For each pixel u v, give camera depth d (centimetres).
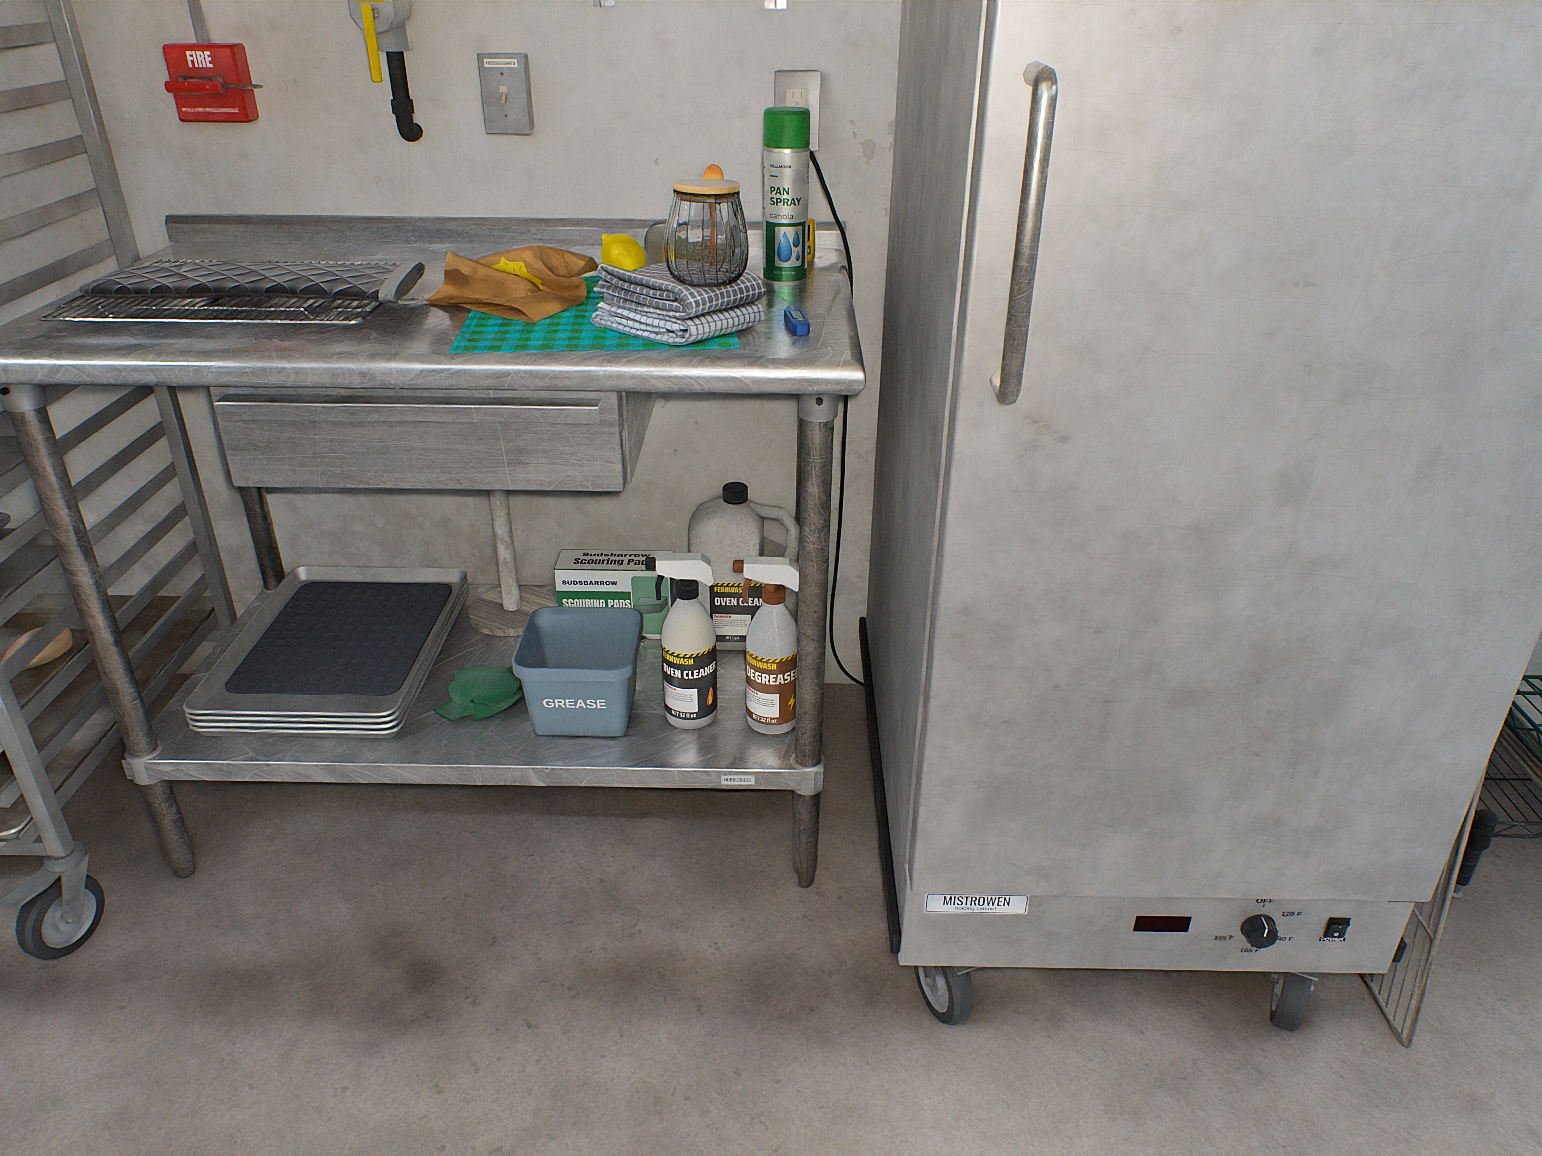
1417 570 112.4
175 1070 149.4
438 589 204.2
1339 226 95.9
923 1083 148.5
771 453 204.3
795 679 170.0
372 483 144.3
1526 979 164.4
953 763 125.4
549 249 154.2
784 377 132.7
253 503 201.7
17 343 136.1
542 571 217.4
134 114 177.2
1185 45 89.2
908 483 142.0
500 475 143.4
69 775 167.4
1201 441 105.9
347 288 145.5
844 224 181.5
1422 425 104.7
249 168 181.0
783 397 199.0
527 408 135.7
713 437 203.0
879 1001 160.1
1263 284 98.5
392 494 209.6
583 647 182.1
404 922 172.4
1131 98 91.1
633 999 160.0
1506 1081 149.5
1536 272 97.6
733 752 169.7
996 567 112.9
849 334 142.1
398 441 141.3
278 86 174.8
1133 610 115.2
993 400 104.2
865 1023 156.8
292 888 178.4
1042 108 86.4
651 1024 156.4
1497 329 100.1
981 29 93.8
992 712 121.9
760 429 202.0
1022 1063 151.3
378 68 160.1
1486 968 166.1
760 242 182.3
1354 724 121.9
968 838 130.9
